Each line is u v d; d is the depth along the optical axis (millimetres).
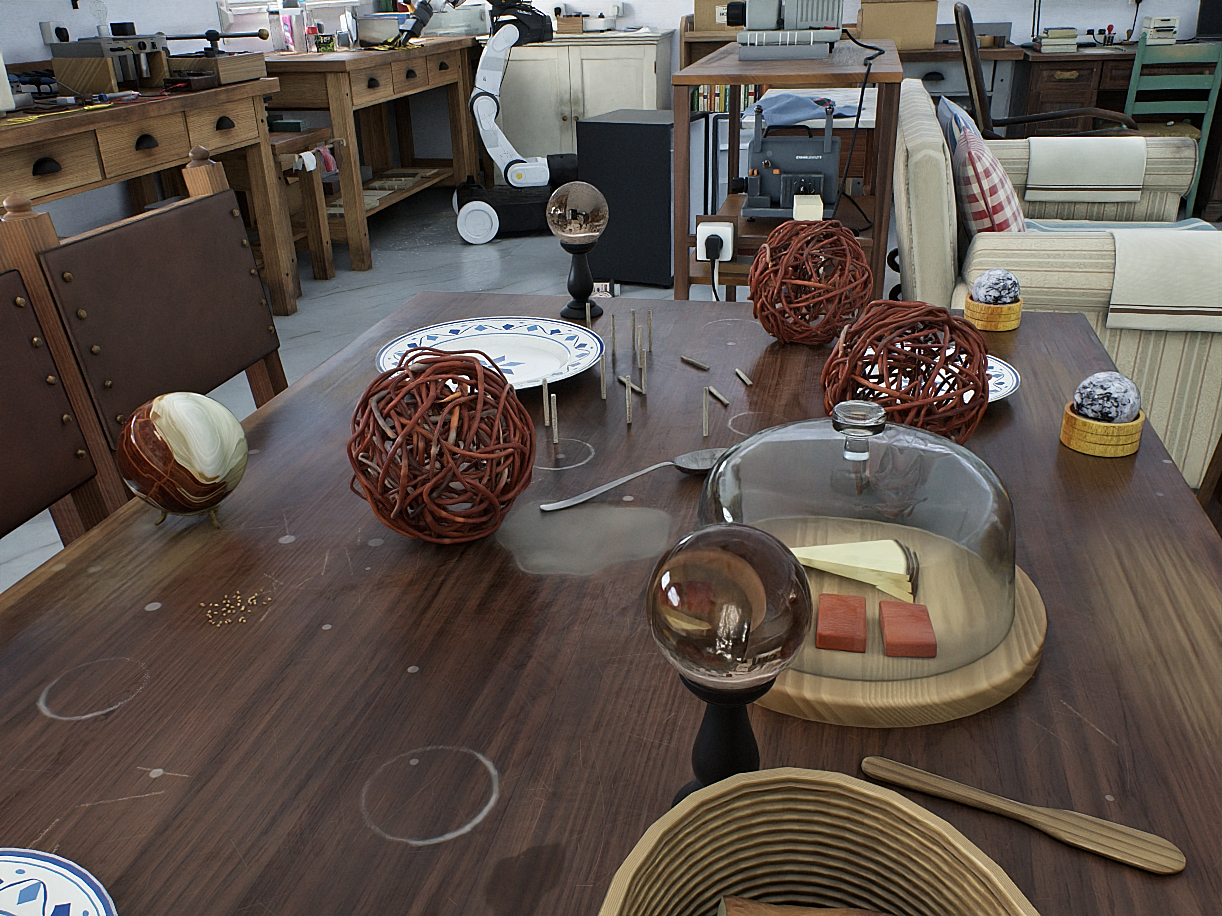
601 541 837
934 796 571
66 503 1076
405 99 6203
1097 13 5338
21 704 670
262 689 675
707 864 466
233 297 1365
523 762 605
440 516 796
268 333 1436
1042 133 5015
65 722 652
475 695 663
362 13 5835
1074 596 745
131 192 4009
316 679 683
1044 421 1028
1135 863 521
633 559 810
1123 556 793
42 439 1027
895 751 604
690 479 935
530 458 835
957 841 437
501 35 4902
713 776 531
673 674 676
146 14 4102
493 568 804
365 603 765
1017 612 697
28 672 701
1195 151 3128
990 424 1026
